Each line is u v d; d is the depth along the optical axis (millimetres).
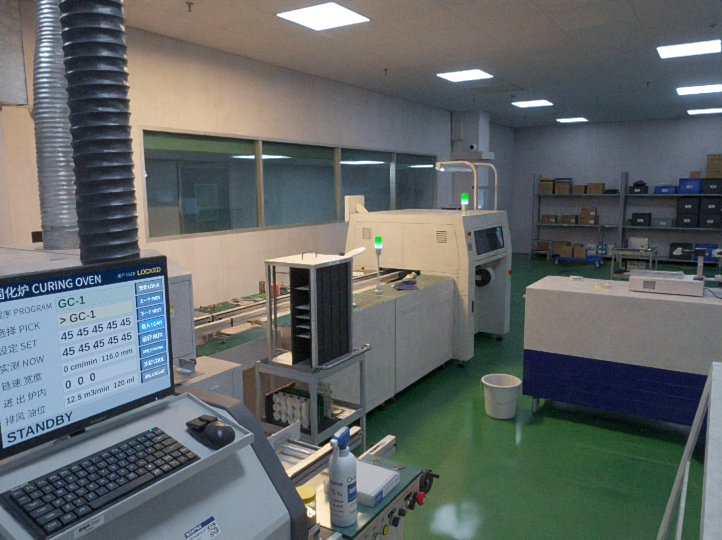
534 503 3162
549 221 13926
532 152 14234
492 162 13230
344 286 3058
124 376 1114
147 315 1146
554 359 4228
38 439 979
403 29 5220
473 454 3743
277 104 6796
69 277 1004
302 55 6223
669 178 12695
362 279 5465
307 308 2881
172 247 5637
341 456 1443
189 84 5671
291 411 3120
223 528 1099
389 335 4385
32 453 995
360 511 1524
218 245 6155
